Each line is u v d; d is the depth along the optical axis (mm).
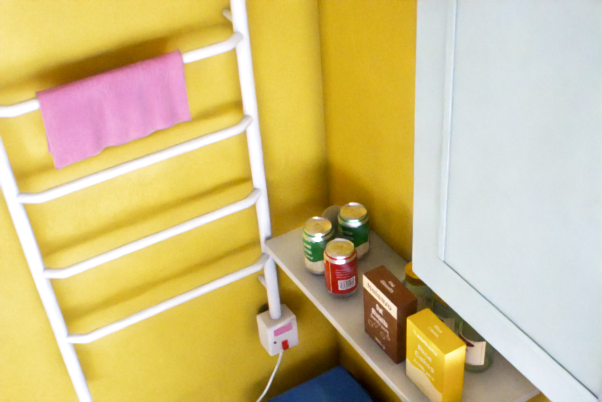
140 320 1790
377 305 1583
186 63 1628
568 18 700
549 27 723
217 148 1783
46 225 1643
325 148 1959
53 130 1430
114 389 1990
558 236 828
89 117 1456
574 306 850
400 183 1731
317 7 1730
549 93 757
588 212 776
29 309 1727
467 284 1005
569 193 788
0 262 1627
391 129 1676
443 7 836
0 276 1644
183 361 2073
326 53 1777
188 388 2136
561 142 770
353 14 1624
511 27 764
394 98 1620
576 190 778
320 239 1732
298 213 2024
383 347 1636
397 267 1825
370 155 1791
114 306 1855
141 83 1482
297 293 2177
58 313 1687
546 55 740
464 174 923
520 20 750
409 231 1779
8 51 1411
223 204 1876
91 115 1457
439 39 863
